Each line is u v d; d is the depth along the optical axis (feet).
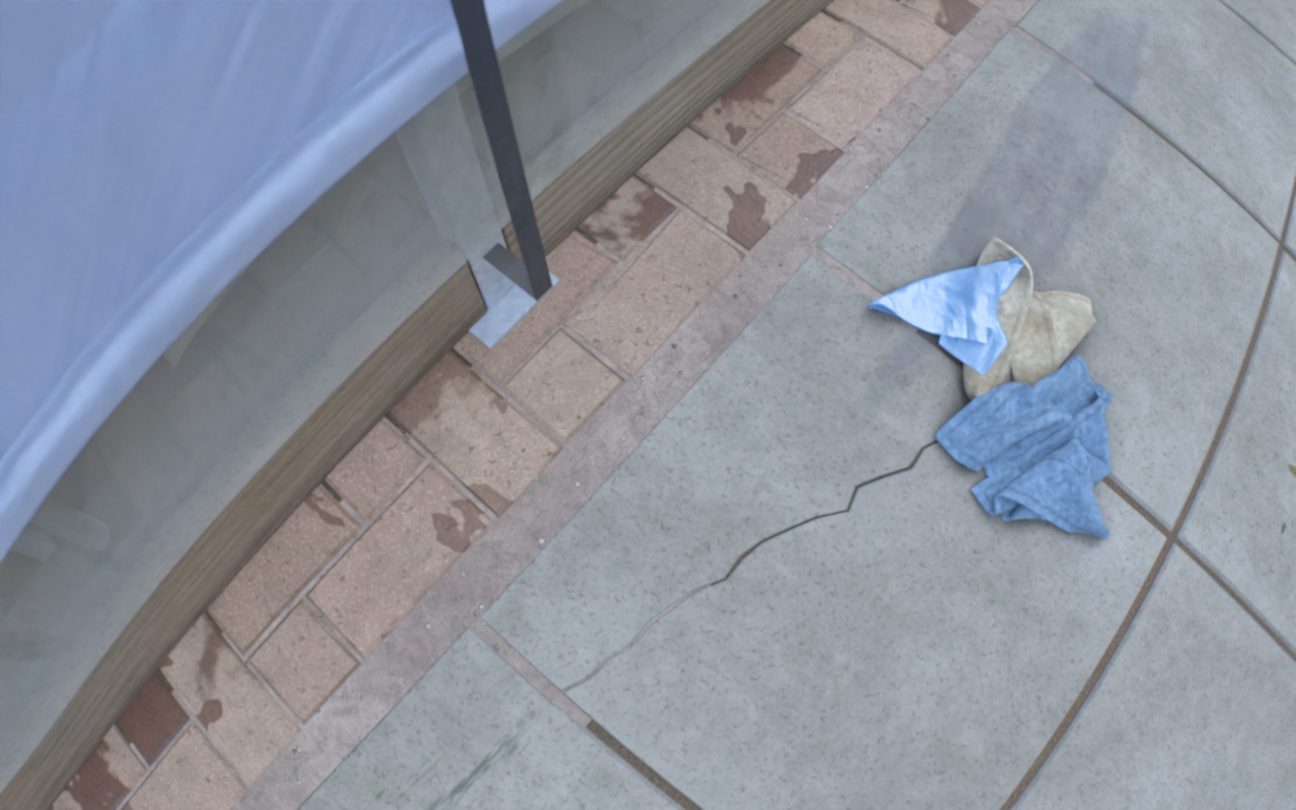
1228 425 2.973
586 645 2.696
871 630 2.704
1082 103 3.611
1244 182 3.479
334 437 2.777
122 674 2.394
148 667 2.535
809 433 2.975
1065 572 2.761
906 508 2.864
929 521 2.845
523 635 2.708
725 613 2.734
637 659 2.676
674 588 2.769
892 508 2.865
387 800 2.477
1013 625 2.695
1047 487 2.769
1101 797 2.424
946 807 2.457
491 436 2.968
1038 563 2.777
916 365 3.075
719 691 2.634
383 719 2.588
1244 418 2.978
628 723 2.595
